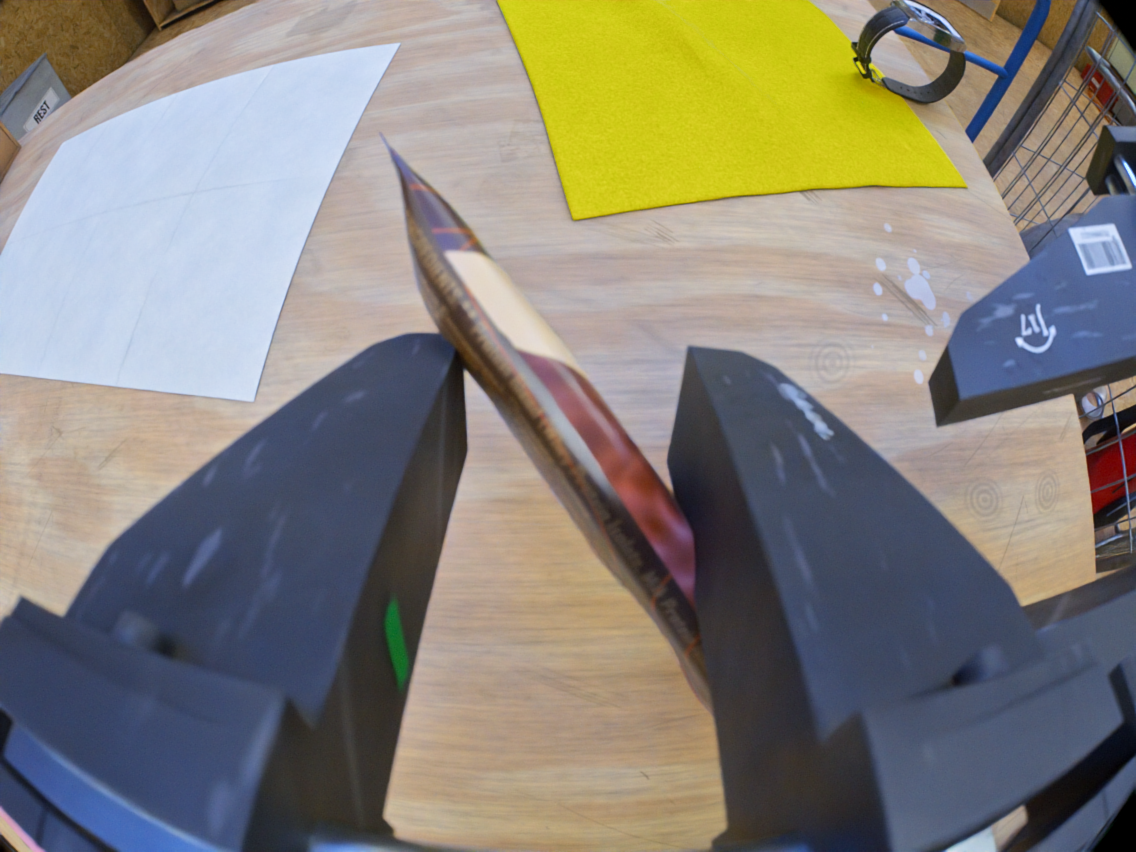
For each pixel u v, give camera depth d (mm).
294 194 241
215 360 215
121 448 205
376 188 239
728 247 220
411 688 173
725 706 56
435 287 81
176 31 1947
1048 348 62
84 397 216
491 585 184
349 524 53
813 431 71
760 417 73
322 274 225
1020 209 1292
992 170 681
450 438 87
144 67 329
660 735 165
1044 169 1376
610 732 166
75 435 209
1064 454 183
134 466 202
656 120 245
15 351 231
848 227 223
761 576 52
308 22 306
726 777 51
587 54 265
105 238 250
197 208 246
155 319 225
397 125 253
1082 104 1673
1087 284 57
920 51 1583
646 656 174
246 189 246
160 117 286
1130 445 590
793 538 53
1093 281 56
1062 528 172
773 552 51
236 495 55
